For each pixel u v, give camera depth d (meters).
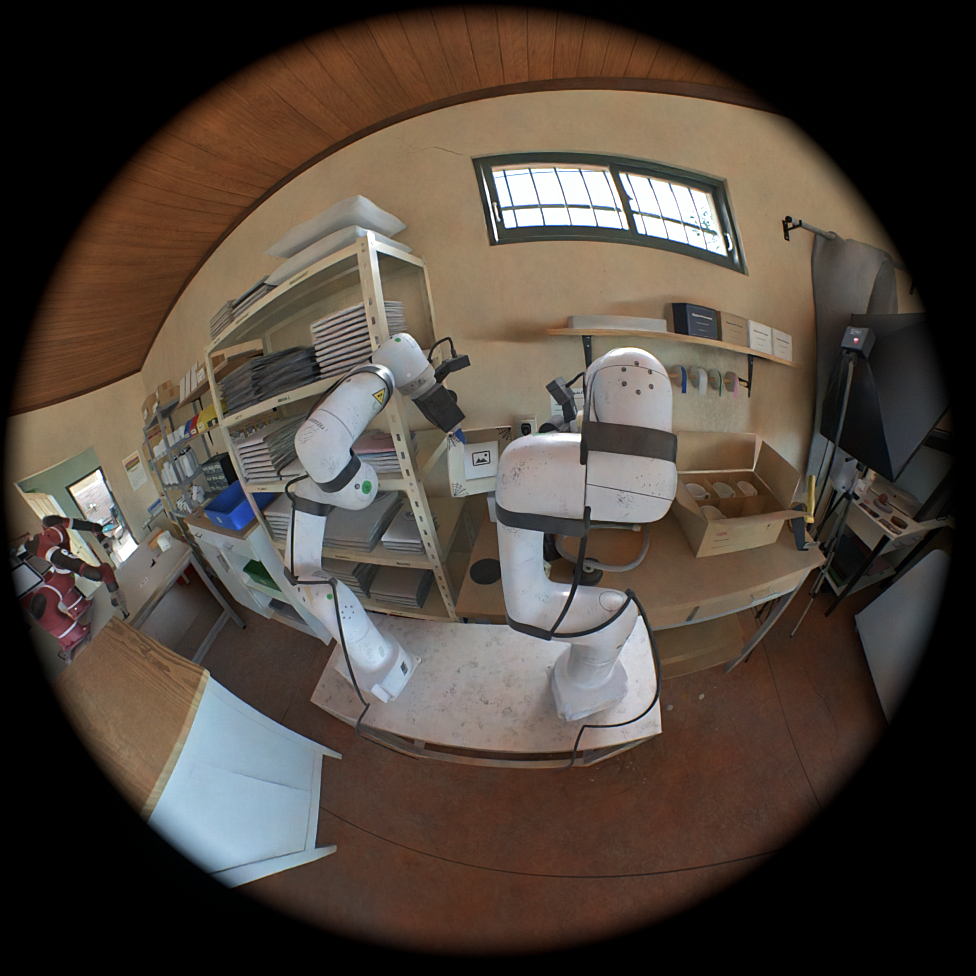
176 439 1.330
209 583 1.248
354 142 0.453
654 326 0.608
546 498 0.247
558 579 0.705
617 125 0.302
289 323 1.000
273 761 0.397
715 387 0.760
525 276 0.805
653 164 0.392
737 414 0.841
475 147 0.499
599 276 0.750
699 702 0.753
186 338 1.082
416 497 0.803
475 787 0.677
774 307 0.526
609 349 0.876
